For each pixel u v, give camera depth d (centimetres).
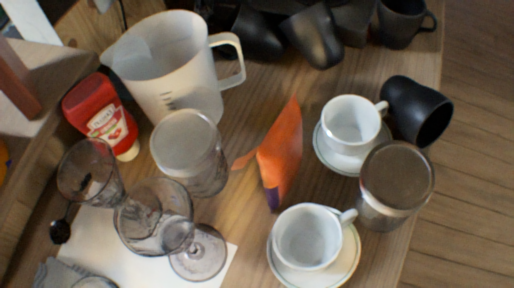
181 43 55.0
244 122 58.1
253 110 59.1
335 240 43.9
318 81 60.9
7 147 41.3
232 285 45.4
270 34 57.8
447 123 50.8
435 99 45.6
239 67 64.2
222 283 45.7
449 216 136.3
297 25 54.5
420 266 127.8
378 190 37.3
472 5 203.9
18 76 37.8
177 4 77.0
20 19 48.7
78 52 48.9
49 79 46.8
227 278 46.0
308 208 43.7
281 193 43.5
